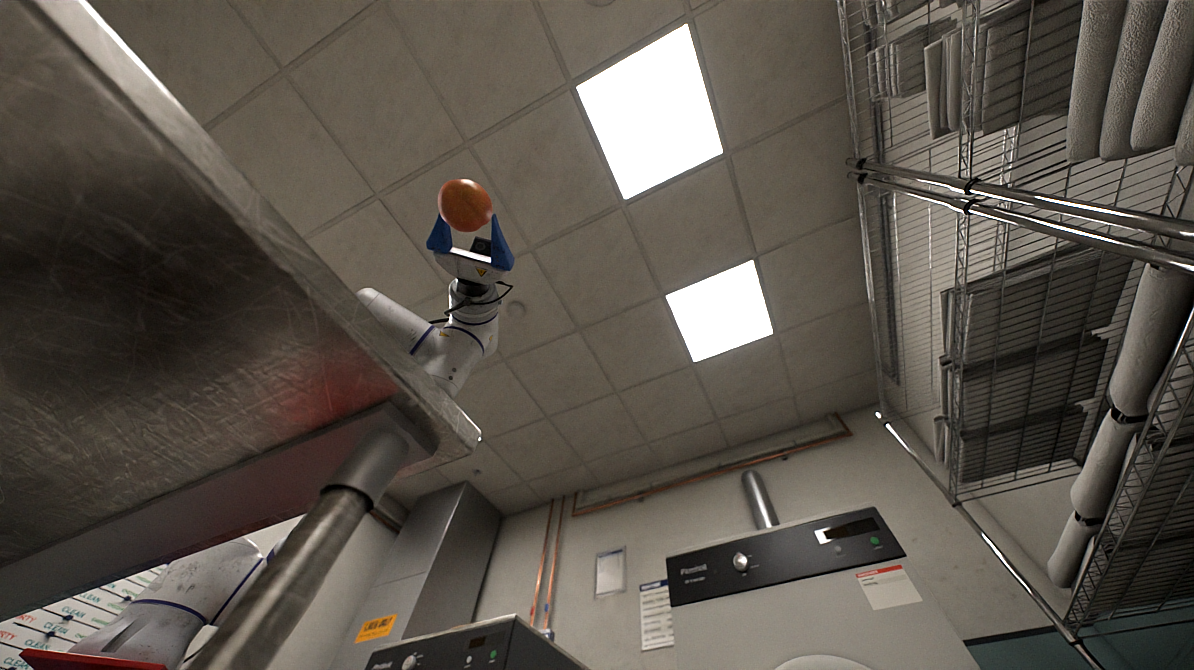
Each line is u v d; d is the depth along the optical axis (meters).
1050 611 1.060
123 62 0.256
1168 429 0.628
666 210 2.078
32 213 0.286
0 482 0.454
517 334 2.501
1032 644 1.626
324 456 0.414
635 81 1.755
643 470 3.255
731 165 1.964
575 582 2.758
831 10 1.631
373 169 1.953
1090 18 0.533
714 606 1.385
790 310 2.422
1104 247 0.569
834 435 2.802
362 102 1.796
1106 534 0.882
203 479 0.451
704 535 2.624
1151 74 0.499
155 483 0.458
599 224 2.117
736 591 1.389
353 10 1.616
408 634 2.359
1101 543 0.800
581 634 2.453
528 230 2.131
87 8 0.248
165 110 0.269
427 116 1.829
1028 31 0.666
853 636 1.160
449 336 0.740
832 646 1.163
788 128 1.870
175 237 0.297
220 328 0.342
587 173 1.973
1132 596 0.950
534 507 3.531
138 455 0.431
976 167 1.297
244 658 0.234
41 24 0.228
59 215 0.287
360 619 2.568
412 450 0.409
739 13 1.634
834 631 1.188
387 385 0.379
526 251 2.203
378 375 0.372
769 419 2.942
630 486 3.242
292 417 0.401
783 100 1.807
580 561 2.877
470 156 1.925
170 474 0.449
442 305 2.381
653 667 2.144
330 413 0.399
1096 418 1.183
